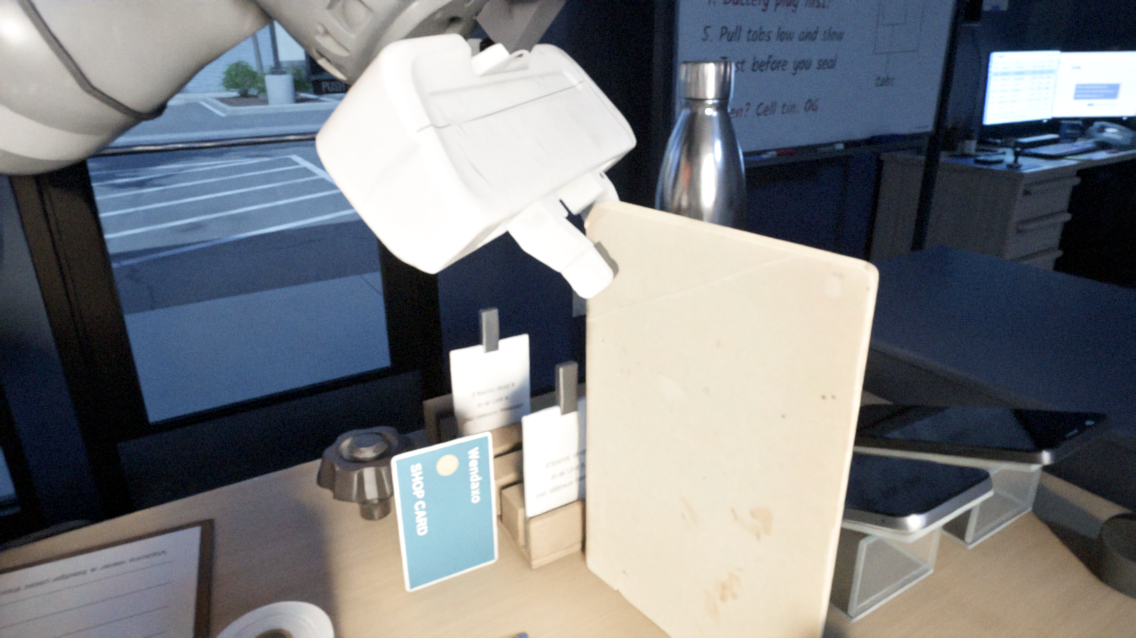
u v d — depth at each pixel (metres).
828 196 2.949
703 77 0.488
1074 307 0.636
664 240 0.288
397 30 0.294
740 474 0.284
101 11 0.356
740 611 0.301
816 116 2.081
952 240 2.814
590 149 0.337
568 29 2.100
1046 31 3.448
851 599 0.367
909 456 0.493
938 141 2.418
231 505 0.450
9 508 1.730
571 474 0.396
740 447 0.280
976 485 0.332
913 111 2.318
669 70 1.738
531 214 0.293
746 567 0.293
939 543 0.407
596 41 2.161
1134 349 0.548
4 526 1.711
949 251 0.813
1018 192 2.565
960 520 0.472
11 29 0.333
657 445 0.321
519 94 0.320
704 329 0.282
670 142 0.516
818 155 2.022
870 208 3.124
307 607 0.291
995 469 0.477
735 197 0.508
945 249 0.821
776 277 0.249
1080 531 0.415
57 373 1.661
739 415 0.277
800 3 1.919
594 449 0.361
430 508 0.366
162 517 0.439
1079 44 3.655
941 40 2.287
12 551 0.411
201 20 0.396
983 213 2.688
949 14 2.270
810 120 2.073
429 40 0.259
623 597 0.371
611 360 0.334
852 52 2.083
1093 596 0.366
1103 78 3.384
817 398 0.246
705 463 0.298
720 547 0.303
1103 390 0.484
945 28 2.280
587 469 0.370
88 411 1.733
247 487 0.469
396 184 0.239
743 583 0.296
